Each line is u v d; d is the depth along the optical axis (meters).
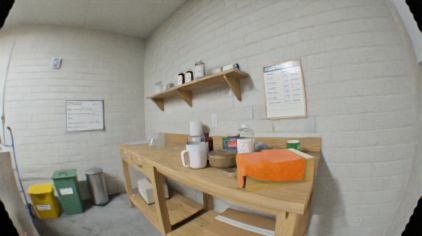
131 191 1.677
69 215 1.097
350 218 0.584
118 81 2.187
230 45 1.264
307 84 0.857
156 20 2.035
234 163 0.716
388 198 0.395
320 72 0.792
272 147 1.018
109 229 1.111
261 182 0.465
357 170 0.617
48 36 1.221
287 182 0.461
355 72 0.629
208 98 1.462
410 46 0.225
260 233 0.689
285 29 0.922
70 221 0.997
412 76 0.296
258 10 1.054
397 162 0.399
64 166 1.453
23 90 0.991
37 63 1.149
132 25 2.035
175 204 1.512
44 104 1.291
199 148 0.730
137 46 2.429
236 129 1.253
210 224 0.832
